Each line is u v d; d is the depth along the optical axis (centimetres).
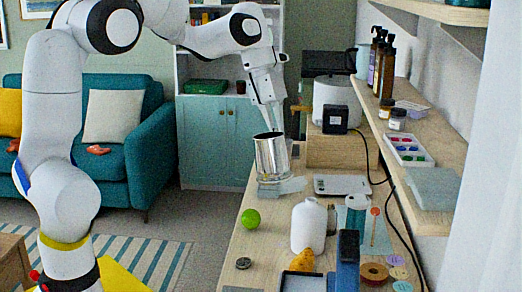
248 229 124.6
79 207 74.3
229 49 109.3
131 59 318.3
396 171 72.0
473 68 83.8
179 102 291.6
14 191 272.3
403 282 99.9
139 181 254.7
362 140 160.2
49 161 80.5
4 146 277.1
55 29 74.7
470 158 47.3
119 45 75.4
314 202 110.0
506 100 38.7
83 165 256.4
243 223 123.2
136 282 106.5
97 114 281.5
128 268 229.6
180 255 242.2
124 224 272.4
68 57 73.9
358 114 165.7
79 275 86.2
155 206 295.1
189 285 218.2
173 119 303.6
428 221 56.8
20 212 282.4
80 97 78.6
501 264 38.9
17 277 174.2
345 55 136.5
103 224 271.7
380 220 129.5
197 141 301.4
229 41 106.7
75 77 75.9
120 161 261.2
